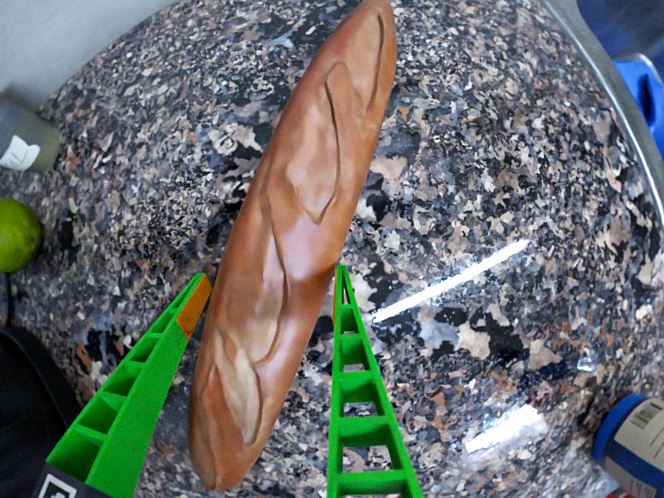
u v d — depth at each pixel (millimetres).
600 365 142
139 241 166
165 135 169
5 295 176
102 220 170
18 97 157
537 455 142
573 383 143
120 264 167
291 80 165
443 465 146
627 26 220
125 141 172
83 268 169
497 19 160
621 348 141
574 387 143
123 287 166
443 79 160
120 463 63
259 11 171
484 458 145
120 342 164
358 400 91
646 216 144
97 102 177
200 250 163
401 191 158
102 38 171
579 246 148
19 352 151
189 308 123
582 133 152
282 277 128
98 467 54
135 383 83
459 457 146
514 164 154
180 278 163
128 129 172
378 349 154
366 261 157
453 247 154
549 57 156
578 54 154
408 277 155
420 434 149
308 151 130
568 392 143
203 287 138
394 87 161
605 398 140
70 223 172
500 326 150
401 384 152
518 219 152
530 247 151
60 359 167
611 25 216
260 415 127
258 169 137
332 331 156
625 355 140
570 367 144
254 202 132
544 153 153
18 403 118
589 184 150
